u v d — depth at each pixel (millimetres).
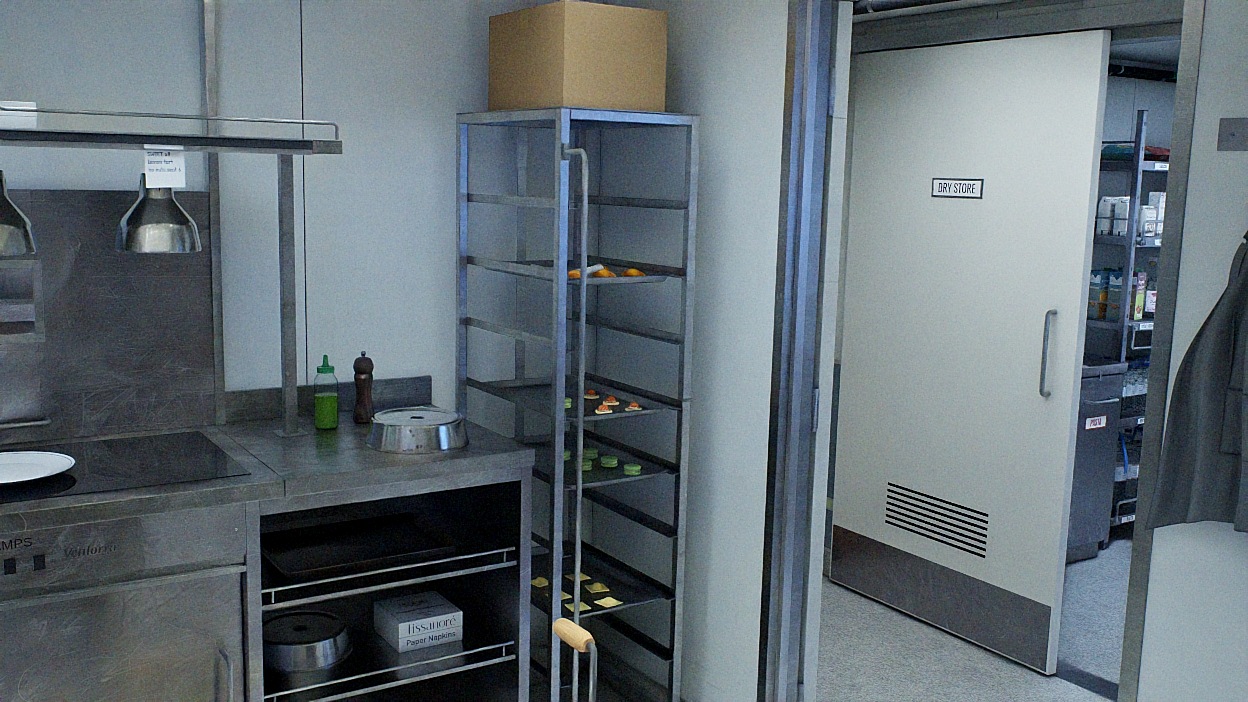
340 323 3104
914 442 4153
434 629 2884
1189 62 1914
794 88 2727
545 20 2809
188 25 2794
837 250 2878
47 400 2718
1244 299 1843
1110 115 5383
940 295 4010
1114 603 4423
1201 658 1965
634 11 2834
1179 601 1992
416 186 3166
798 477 2911
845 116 2829
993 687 3661
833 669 3765
